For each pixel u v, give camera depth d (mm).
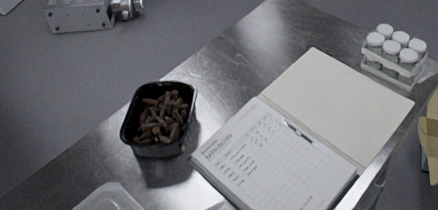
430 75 1058
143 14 2795
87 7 2537
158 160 900
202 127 965
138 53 2479
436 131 1873
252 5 2812
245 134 918
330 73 1077
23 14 2869
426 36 2464
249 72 1099
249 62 1130
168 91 1019
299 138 903
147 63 2404
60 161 903
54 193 836
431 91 1017
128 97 2200
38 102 2195
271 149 884
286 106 998
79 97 2216
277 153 875
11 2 2898
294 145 889
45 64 2440
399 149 1860
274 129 925
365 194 837
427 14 2632
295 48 1166
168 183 854
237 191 811
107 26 2662
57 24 2603
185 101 1026
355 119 958
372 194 1400
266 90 1042
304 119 965
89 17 2593
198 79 1089
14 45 2596
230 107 1008
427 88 1024
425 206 1631
